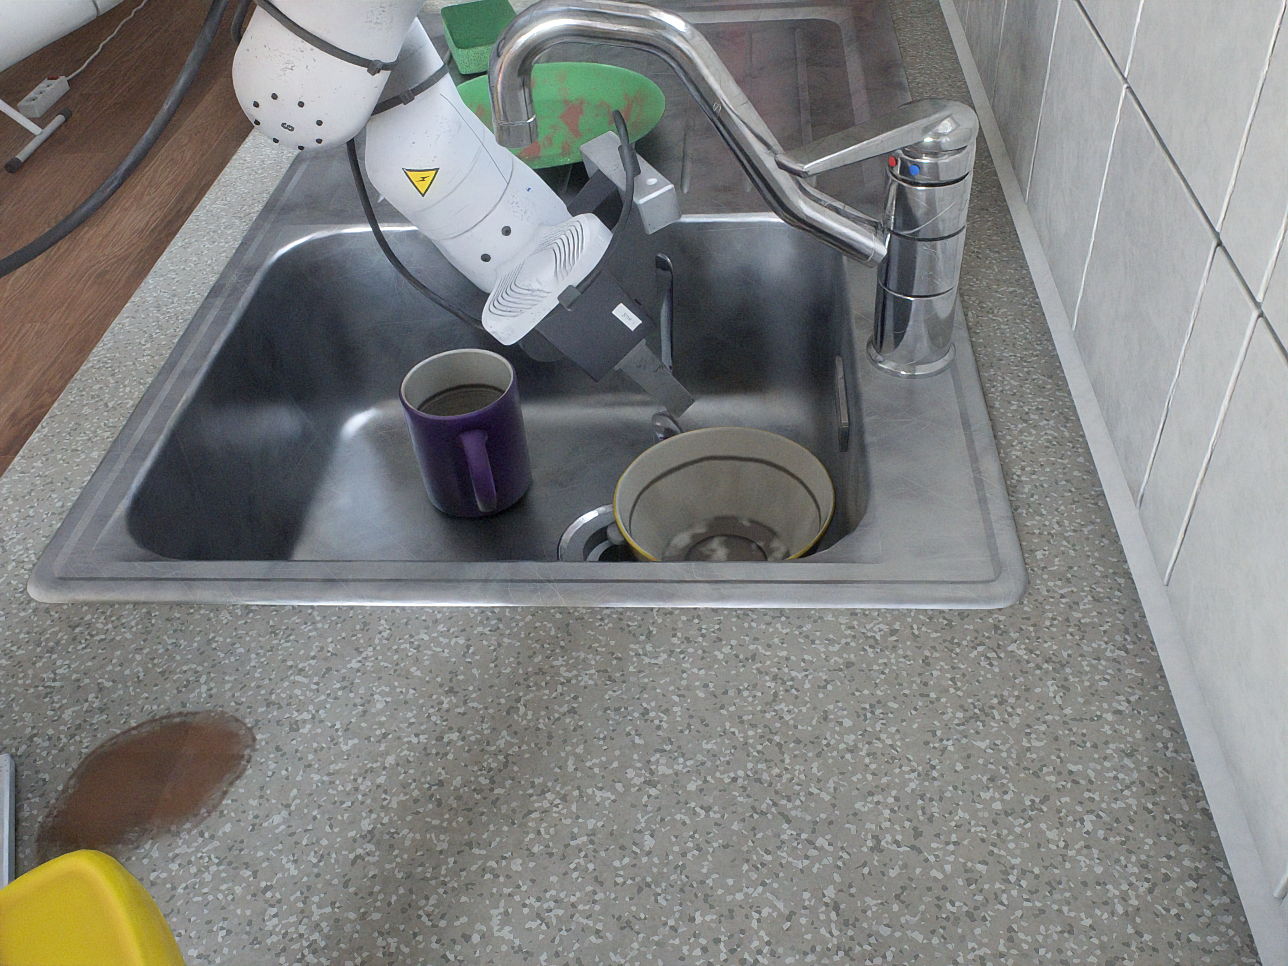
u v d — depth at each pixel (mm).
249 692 529
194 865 464
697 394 913
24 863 470
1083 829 449
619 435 900
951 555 559
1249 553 428
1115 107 585
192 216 881
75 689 537
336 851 464
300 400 863
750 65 1028
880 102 942
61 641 561
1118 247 581
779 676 515
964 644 521
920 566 555
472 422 781
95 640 560
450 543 824
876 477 605
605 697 513
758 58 1044
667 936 428
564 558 808
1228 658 447
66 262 2690
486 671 528
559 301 667
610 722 502
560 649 535
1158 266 523
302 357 868
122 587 580
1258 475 420
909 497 592
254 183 916
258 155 954
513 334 671
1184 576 493
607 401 919
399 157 631
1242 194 432
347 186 911
